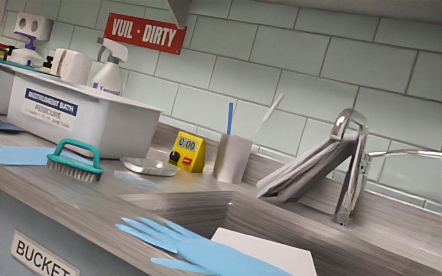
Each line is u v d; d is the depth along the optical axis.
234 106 1.155
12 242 0.634
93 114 0.853
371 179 0.966
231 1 1.187
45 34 1.538
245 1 1.165
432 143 0.911
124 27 1.371
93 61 1.435
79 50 1.474
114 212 0.566
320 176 0.937
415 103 0.934
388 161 0.951
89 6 1.467
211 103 1.192
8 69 1.067
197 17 1.240
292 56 1.084
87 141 0.859
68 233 0.580
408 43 0.951
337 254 0.845
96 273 0.549
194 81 1.226
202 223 0.891
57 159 0.684
